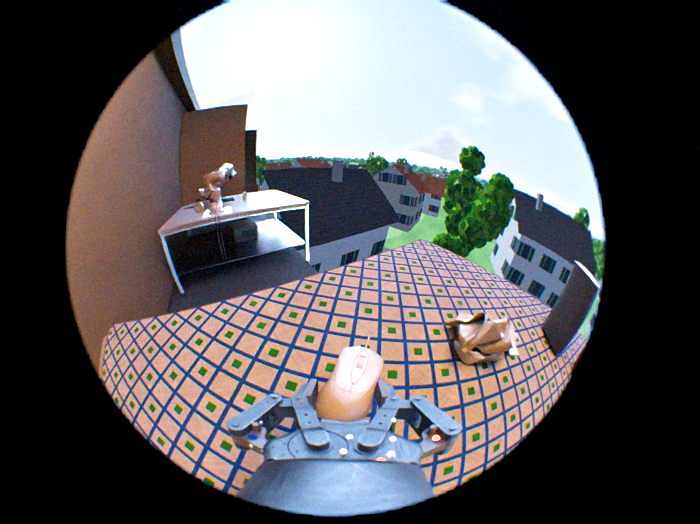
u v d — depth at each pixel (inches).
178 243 71.26
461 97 209.80
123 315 14.87
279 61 284.92
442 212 388.08
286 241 82.02
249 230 79.98
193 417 3.83
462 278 19.19
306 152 524.13
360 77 318.13
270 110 432.07
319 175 550.56
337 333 12.46
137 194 27.94
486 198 282.84
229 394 6.55
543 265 152.53
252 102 396.53
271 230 94.73
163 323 9.51
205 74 224.79
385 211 497.91
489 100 156.38
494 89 123.90
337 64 296.78
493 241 279.95
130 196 23.57
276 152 527.78
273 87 367.92
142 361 4.98
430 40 122.98
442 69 183.40
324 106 419.55
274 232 92.09
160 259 45.73
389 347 11.17
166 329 9.11
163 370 5.67
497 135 195.39
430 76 221.17
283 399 3.87
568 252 86.72
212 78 255.10
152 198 40.21
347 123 440.36
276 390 7.70
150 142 29.33
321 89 377.24
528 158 148.01
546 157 100.30
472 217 323.57
